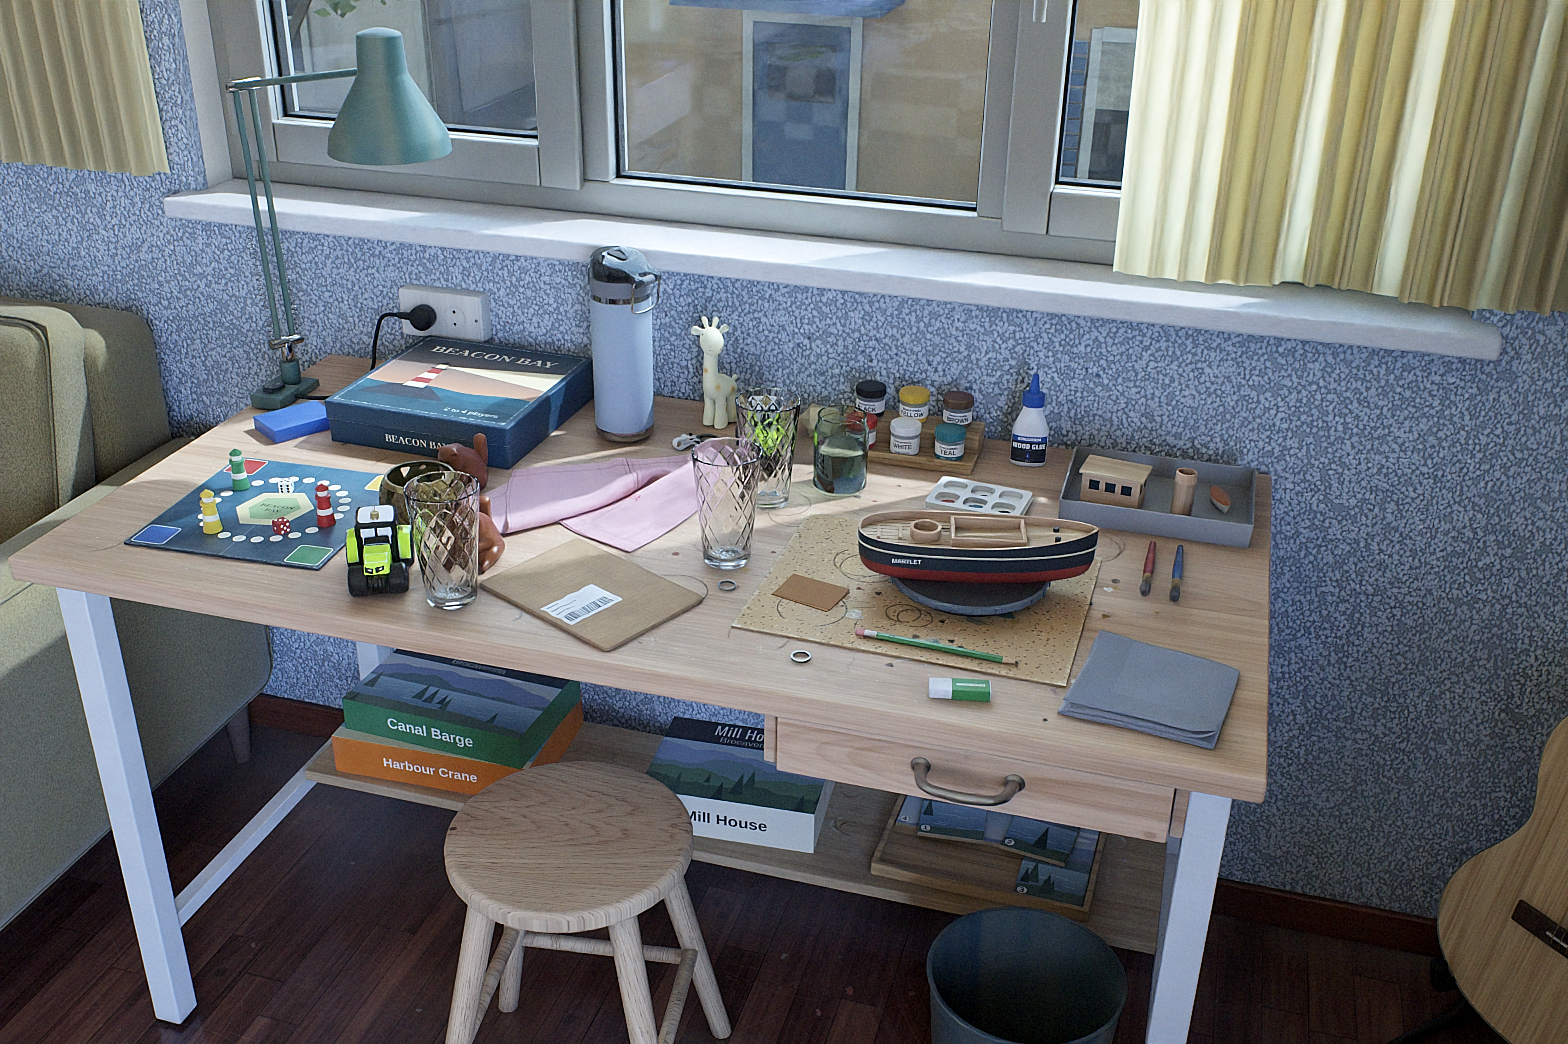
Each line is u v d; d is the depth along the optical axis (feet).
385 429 6.615
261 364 7.934
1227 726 4.883
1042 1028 6.611
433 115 5.910
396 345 7.643
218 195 7.493
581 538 5.959
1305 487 6.640
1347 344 6.136
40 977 7.197
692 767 7.368
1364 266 6.028
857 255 6.788
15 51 7.321
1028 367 6.757
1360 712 7.039
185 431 8.273
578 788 6.161
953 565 5.451
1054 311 6.415
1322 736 7.145
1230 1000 7.193
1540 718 6.803
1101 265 6.717
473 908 5.615
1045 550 5.434
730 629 5.366
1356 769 7.177
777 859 7.124
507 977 6.875
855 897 7.792
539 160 7.193
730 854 7.150
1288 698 7.110
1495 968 6.424
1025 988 6.569
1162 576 5.763
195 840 8.106
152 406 7.843
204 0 7.378
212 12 7.399
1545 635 6.629
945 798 4.925
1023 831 7.224
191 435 8.273
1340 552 6.722
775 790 7.217
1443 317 6.171
